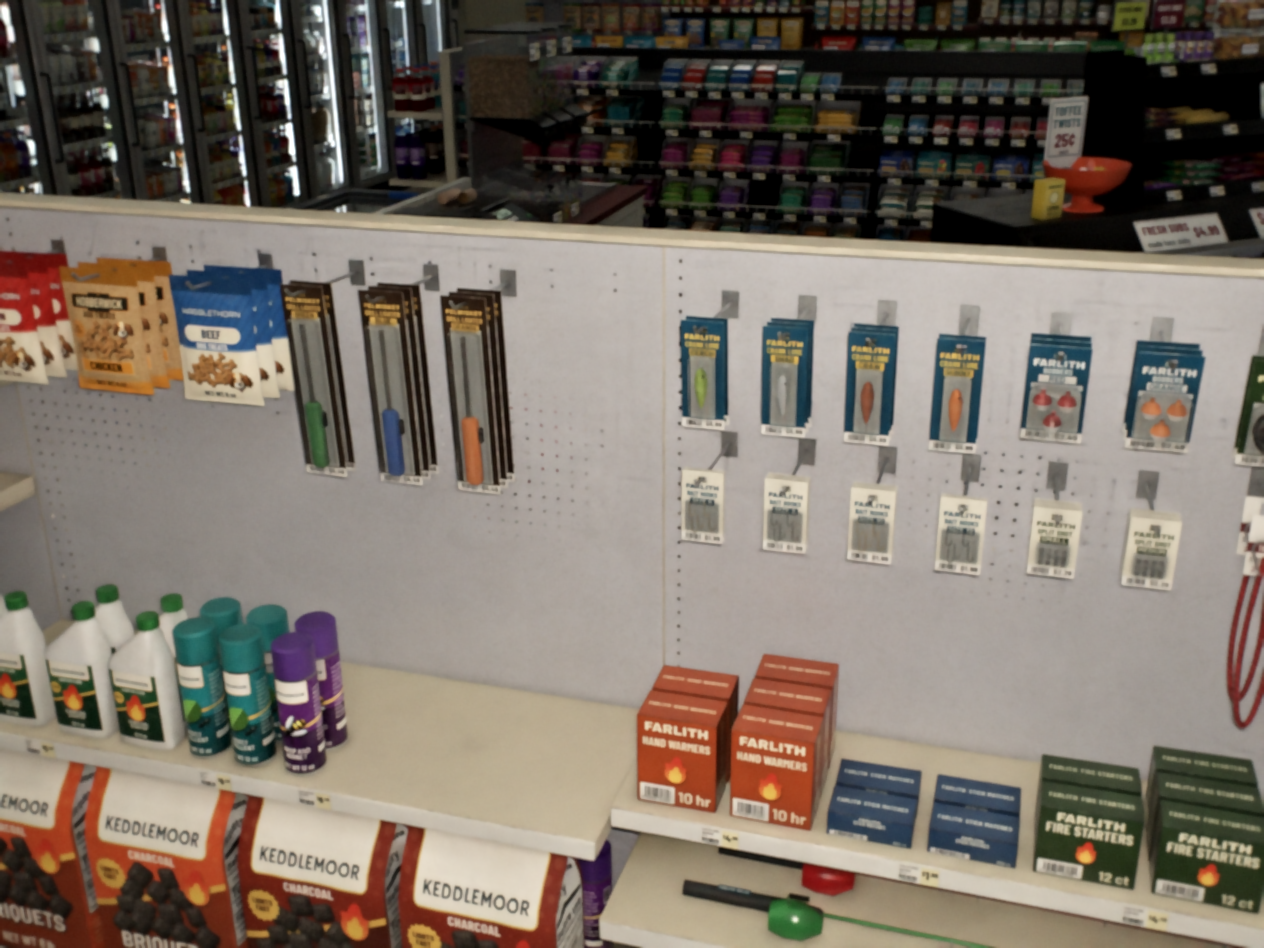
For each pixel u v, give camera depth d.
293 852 2.103
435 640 2.322
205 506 2.366
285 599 2.389
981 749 2.078
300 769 2.067
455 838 2.046
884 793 1.925
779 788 1.889
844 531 2.013
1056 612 1.959
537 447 2.120
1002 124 6.235
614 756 2.113
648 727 1.919
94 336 2.087
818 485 1.998
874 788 1.928
